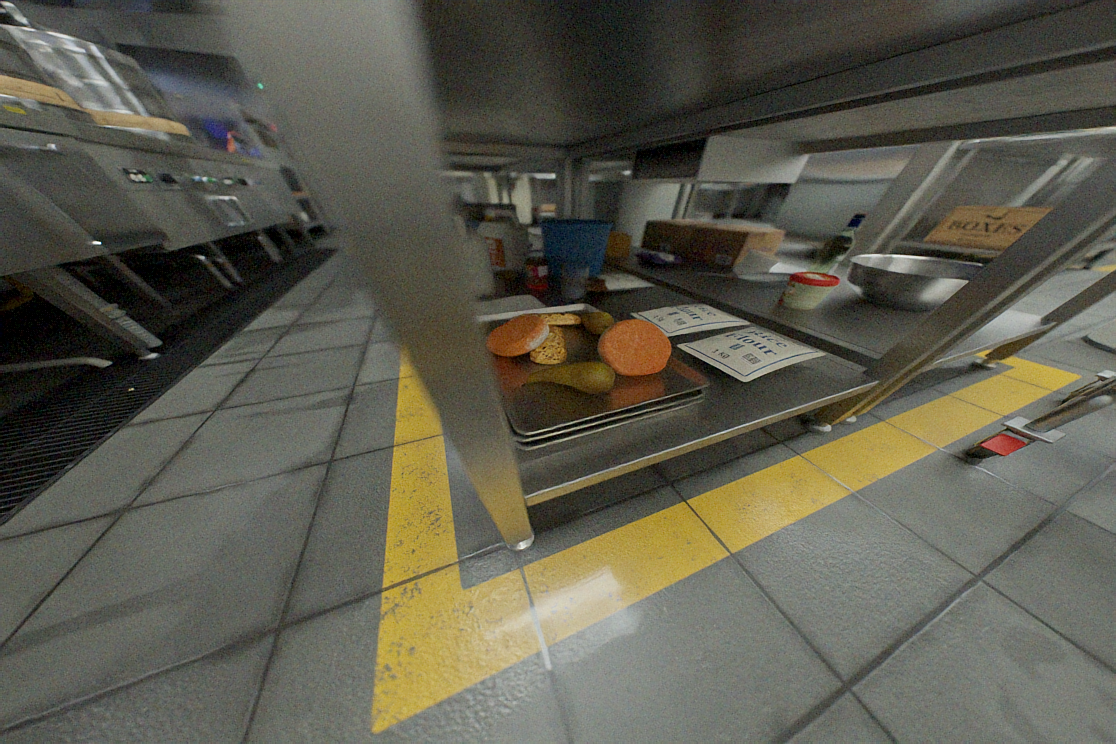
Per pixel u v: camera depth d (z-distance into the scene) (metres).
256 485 0.529
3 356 0.929
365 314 1.258
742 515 0.485
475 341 0.137
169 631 0.354
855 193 1.951
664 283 1.093
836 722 0.296
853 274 0.864
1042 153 1.729
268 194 1.920
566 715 0.299
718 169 1.072
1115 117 0.636
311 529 0.461
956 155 1.643
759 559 0.427
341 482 0.536
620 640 0.349
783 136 1.000
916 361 0.480
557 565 0.419
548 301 0.881
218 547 0.437
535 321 0.482
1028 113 0.695
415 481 0.538
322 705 0.304
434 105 0.659
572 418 0.375
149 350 0.974
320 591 0.390
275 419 0.681
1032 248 0.352
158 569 0.412
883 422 0.683
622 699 0.309
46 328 1.116
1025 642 0.350
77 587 0.393
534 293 0.949
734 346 0.539
